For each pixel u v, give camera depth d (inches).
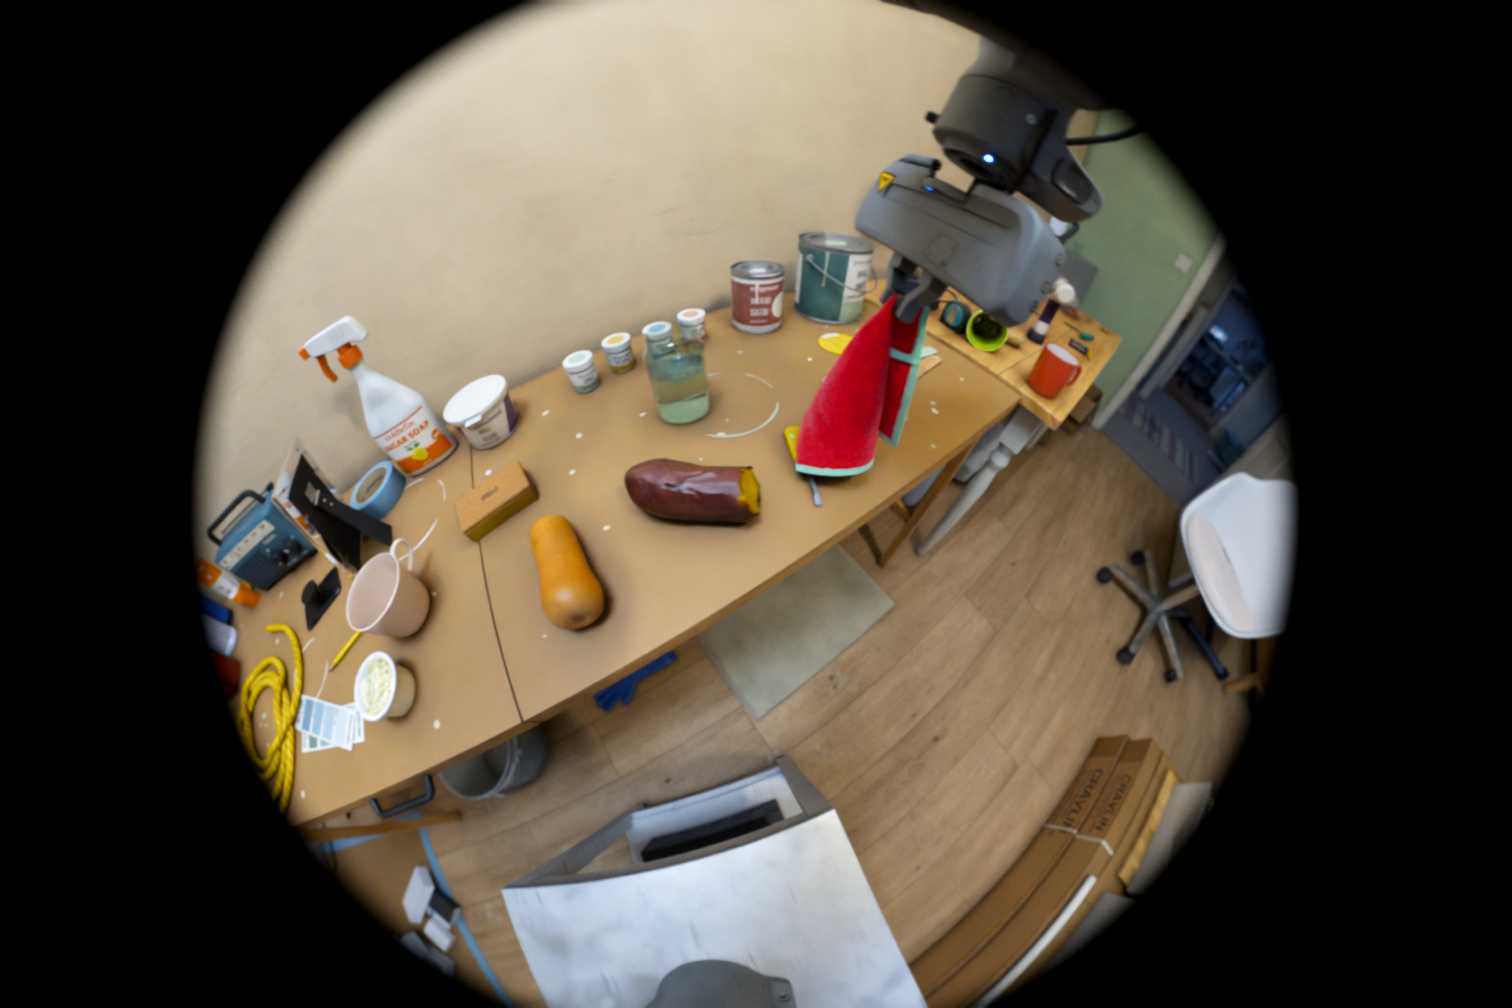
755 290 20.76
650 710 35.04
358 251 9.20
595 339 23.27
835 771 30.89
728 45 10.63
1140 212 29.20
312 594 10.53
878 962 7.35
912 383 11.60
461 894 18.96
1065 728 29.80
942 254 7.23
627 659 11.15
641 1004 6.06
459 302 15.38
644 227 18.90
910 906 20.89
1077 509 49.65
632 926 8.77
